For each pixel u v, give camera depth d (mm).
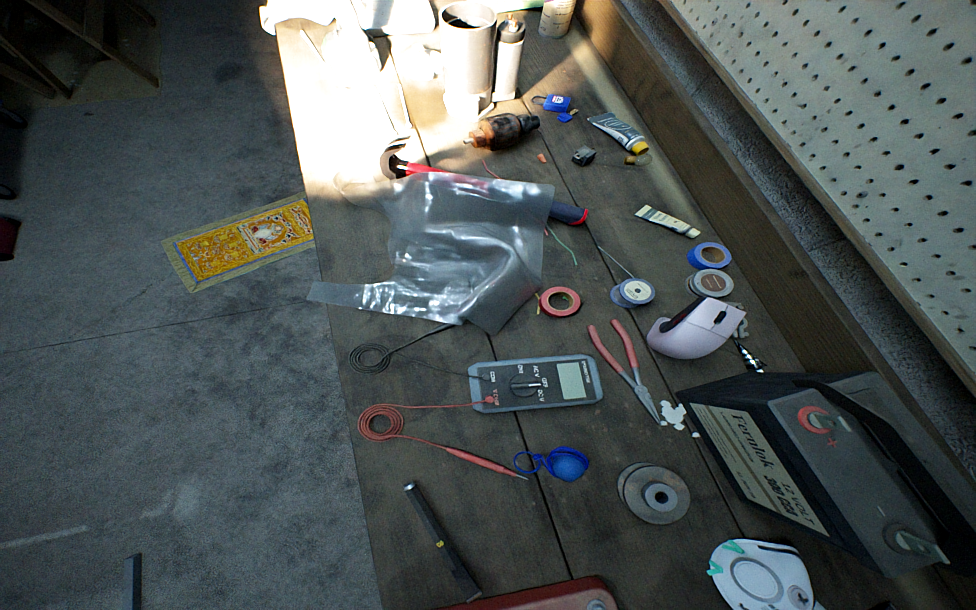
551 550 392
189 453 1212
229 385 1296
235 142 1706
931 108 300
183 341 1351
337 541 1128
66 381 1290
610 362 461
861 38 329
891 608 371
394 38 693
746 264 508
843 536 287
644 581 383
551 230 535
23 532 1121
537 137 608
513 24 487
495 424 439
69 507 1148
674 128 561
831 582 386
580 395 415
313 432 1243
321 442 1232
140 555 1101
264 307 1407
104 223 1531
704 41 483
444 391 452
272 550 1116
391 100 632
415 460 422
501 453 427
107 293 1416
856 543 278
